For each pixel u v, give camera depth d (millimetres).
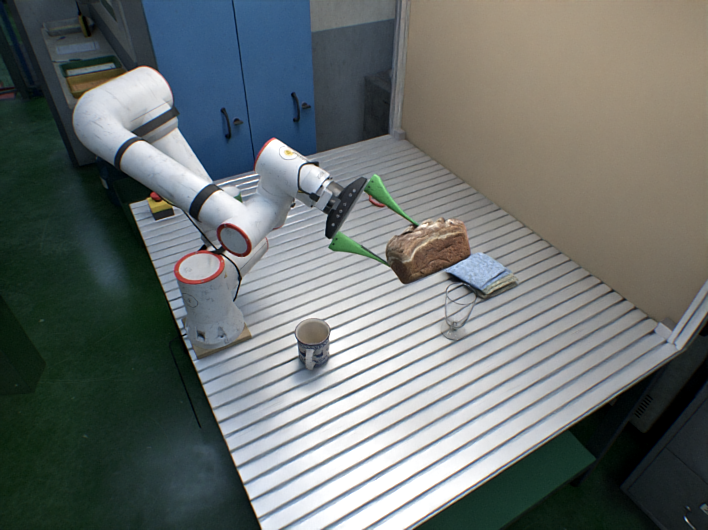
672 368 1714
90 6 2842
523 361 1223
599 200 1362
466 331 1296
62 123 3274
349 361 1221
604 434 1559
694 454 1462
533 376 1189
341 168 1929
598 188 1353
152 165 956
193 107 1816
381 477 999
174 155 1115
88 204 3129
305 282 1442
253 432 1072
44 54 3000
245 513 1712
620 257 1363
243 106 1917
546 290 1416
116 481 1790
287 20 1811
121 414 1999
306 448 1045
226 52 1763
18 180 3341
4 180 3341
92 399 2050
